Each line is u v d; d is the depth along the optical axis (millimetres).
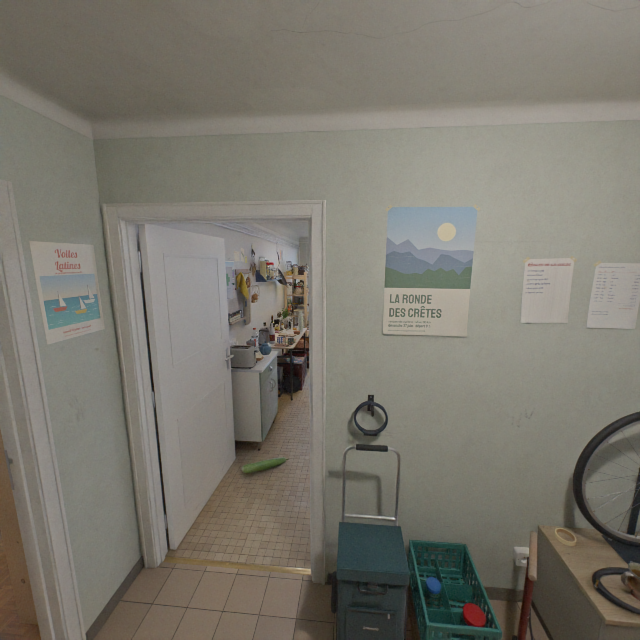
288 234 5979
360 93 1187
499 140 1316
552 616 1472
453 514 1636
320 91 1174
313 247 1451
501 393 1502
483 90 1165
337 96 1209
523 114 1286
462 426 1548
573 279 1385
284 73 1064
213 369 2423
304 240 7149
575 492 1397
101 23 845
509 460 1557
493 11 803
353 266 1461
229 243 3127
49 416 1262
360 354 1531
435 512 1643
